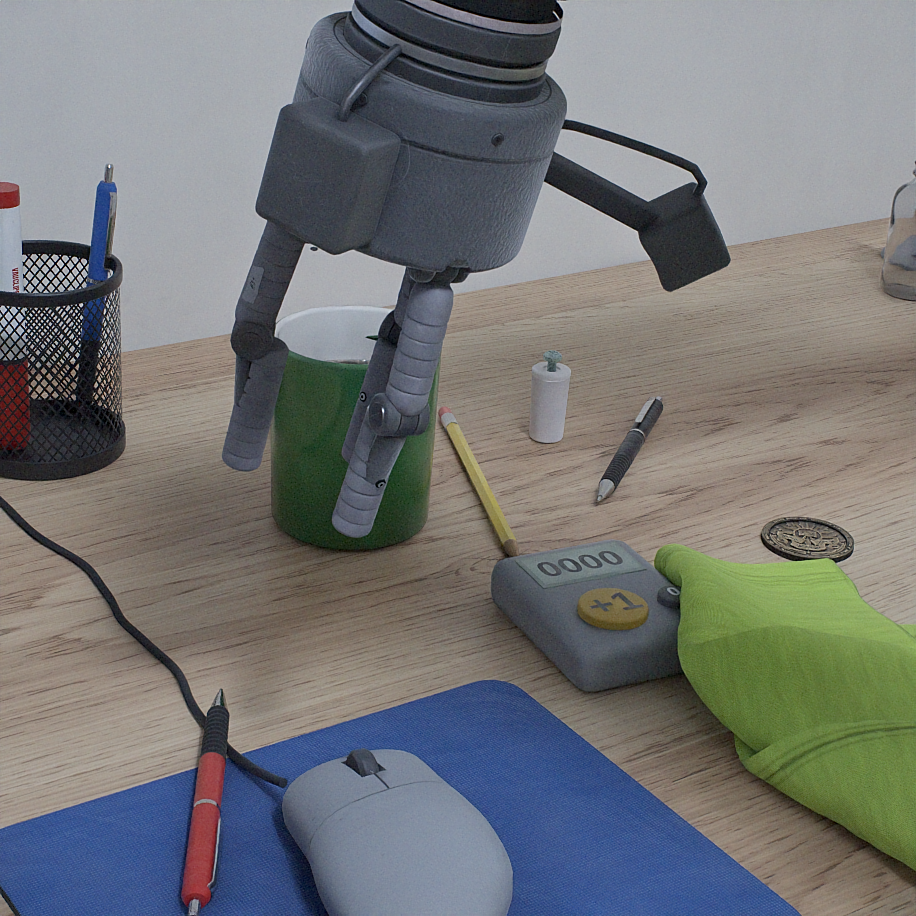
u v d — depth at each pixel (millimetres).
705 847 688
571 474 981
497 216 580
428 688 783
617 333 1172
